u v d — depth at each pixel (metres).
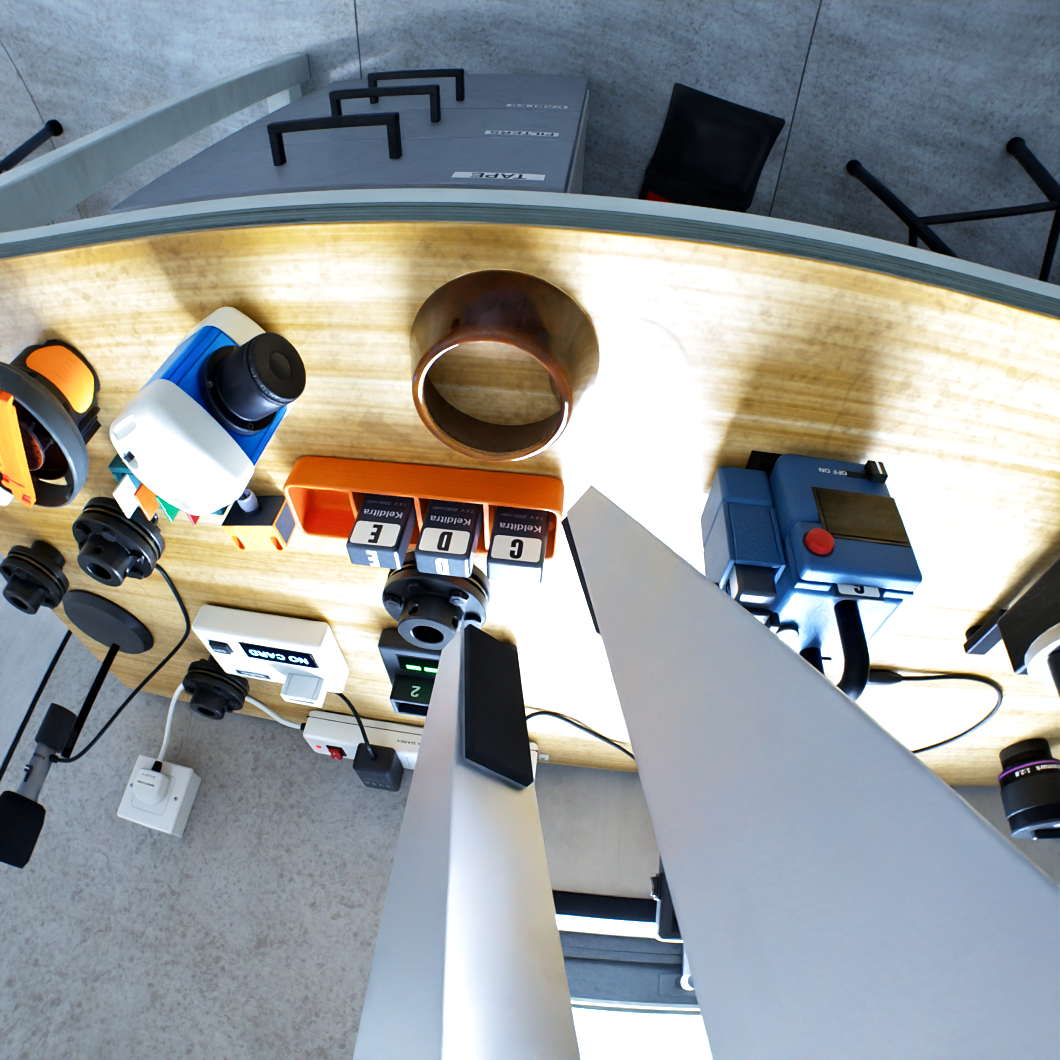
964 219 0.715
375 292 0.254
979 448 0.268
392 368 0.285
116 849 0.600
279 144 0.470
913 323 0.226
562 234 0.224
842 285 0.220
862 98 0.778
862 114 0.798
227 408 0.233
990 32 0.672
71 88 0.862
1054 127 0.741
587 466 0.320
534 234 0.226
